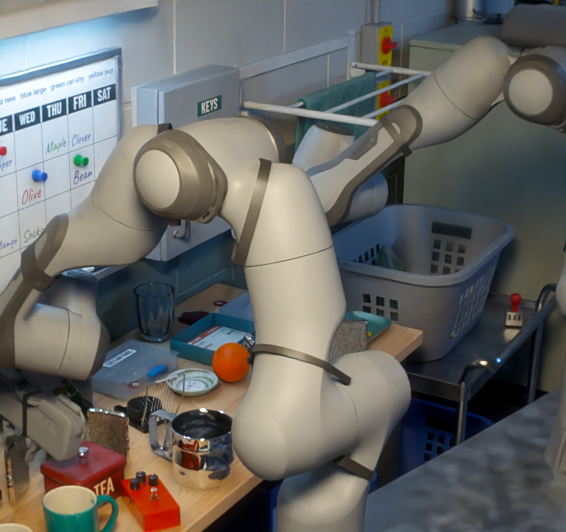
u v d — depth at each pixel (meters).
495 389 3.384
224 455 1.846
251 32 2.629
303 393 1.328
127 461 1.901
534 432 2.050
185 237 2.359
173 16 2.361
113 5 2.001
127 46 2.245
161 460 1.936
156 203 1.354
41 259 1.517
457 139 3.219
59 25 1.882
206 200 1.343
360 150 1.872
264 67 2.687
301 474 1.449
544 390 3.308
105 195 1.471
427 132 1.843
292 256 1.335
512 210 3.198
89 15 1.946
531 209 3.167
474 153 3.206
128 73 2.265
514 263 3.242
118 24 2.207
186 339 2.365
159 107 2.261
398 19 3.298
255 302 1.368
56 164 2.107
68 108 2.105
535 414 2.115
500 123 3.139
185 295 2.599
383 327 2.452
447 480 1.898
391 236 3.032
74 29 2.097
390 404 1.410
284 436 1.306
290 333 1.343
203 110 2.377
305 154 2.010
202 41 2.465
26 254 1.551
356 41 3.093
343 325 2.244
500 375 3.368
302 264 1.338
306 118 2.623
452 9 3.640
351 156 1.880
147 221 1.478
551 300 2.827
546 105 1.707
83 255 1.508
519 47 3.130
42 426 1.747
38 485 1.848
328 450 1.347
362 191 1.937
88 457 1.807
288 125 2.858
